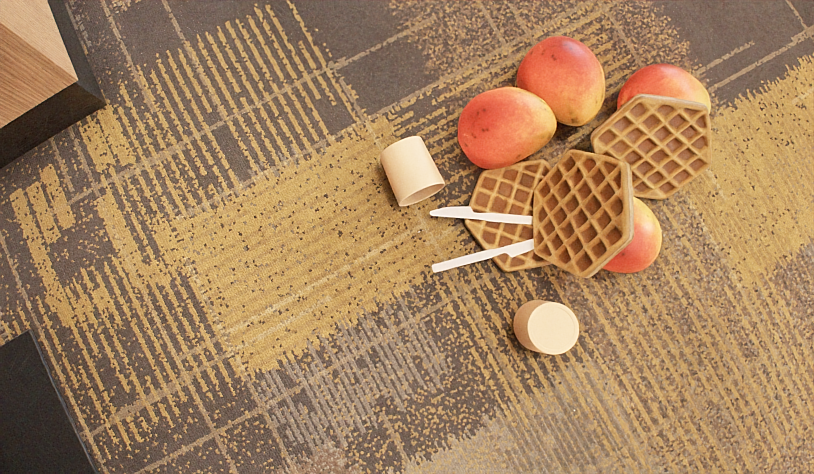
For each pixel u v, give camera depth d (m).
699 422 0.852
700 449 0.846
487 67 0.929
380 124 0.913
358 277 0.877
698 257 0.889
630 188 0.732
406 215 0.892
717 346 0.869
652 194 0.884
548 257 0.825
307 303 0.871
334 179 0.899
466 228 0.891
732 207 0.901
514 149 0.813
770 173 0.911
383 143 0.909
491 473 0.839
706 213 0.899
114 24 0.932
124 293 0.869
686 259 0.888
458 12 0.942
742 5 0.954
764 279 0.885
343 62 0.927
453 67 0.929
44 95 0.776
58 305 0.865
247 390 0.851
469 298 0.875
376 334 0.865
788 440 0.849
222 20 0.935
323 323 0.867
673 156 0.838
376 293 0.874
